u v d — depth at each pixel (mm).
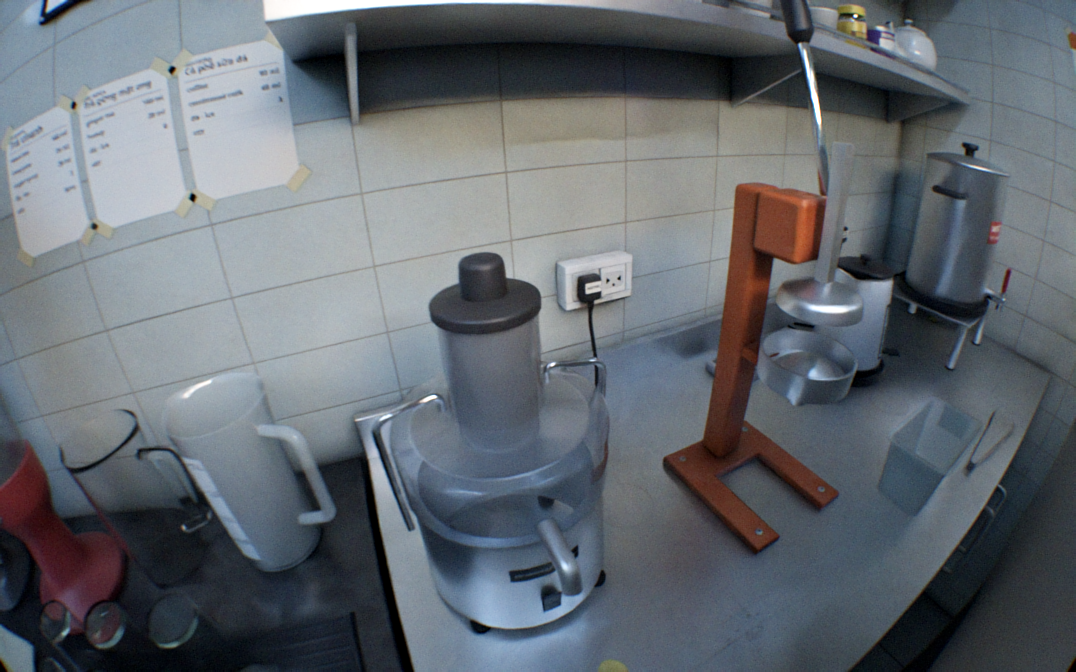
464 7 337
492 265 342
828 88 810
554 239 692
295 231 535
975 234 685
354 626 421
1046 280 675
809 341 508
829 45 493
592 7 366
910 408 683
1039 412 719
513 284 382
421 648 406
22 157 320
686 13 401
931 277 791
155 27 361
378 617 438
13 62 249
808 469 580
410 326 651
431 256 624
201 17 384
